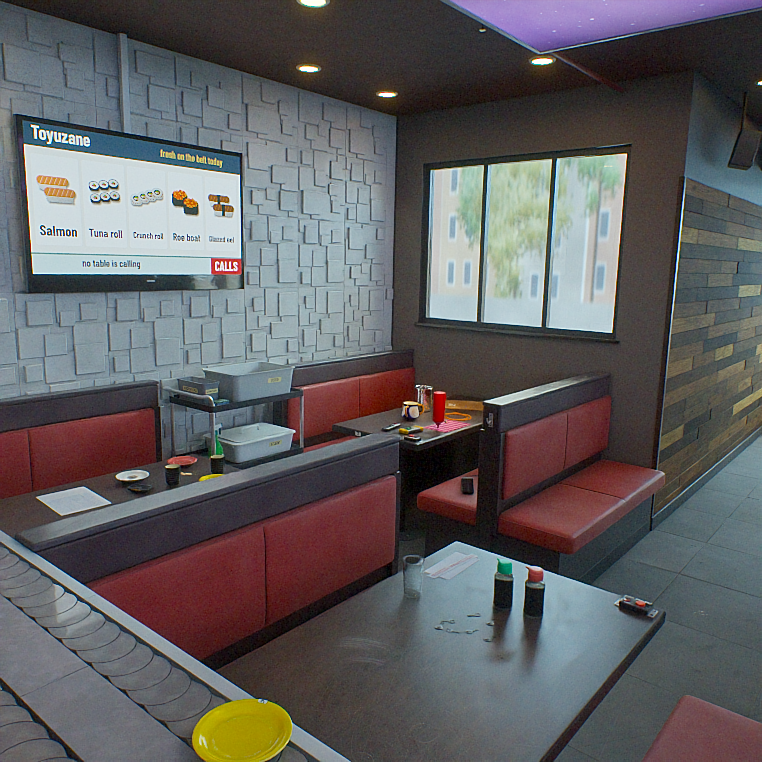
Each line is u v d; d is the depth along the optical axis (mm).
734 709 2748
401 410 4823
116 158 3632
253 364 4536
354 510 2576
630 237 4440
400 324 5784
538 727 1531
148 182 3794
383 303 5724
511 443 3565
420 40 3651
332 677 1699
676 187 4220
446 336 5489
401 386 5586
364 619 1979
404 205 5601
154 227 3858
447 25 3414
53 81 3434
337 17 3335
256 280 4607
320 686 1662
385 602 2081
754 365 6674
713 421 5626
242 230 4342
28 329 3496
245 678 1687
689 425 5064
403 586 2187
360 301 5479
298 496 2381
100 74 3623
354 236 5306
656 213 4316
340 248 5218
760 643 3240
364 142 5255
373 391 5310
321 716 1552
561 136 4659
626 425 4613
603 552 3912
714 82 4343
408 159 5517
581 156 4644
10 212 3366
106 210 3626
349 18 3345
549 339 4904
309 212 4902
